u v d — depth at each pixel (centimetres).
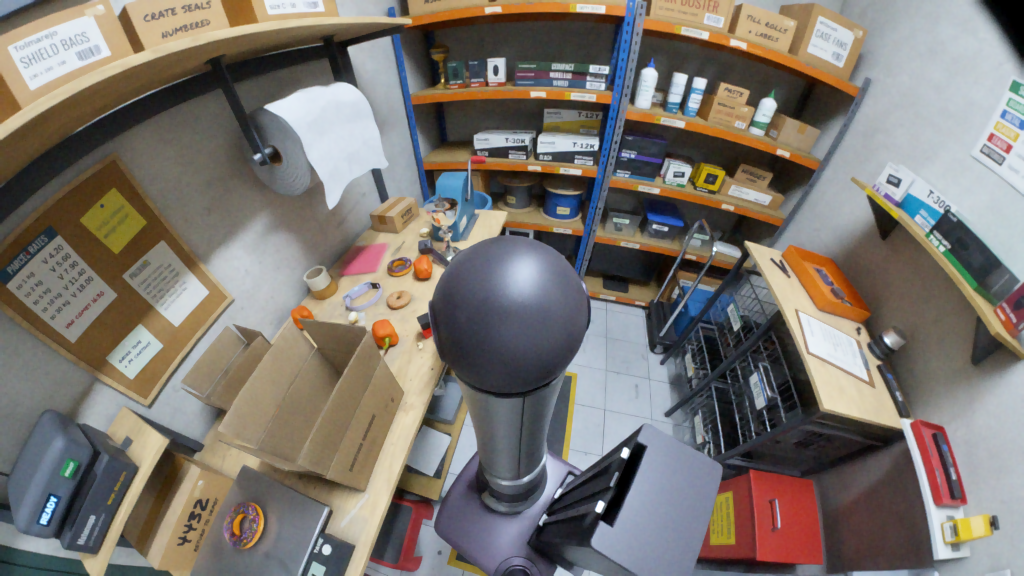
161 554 41.5
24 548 21.9
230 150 57.9
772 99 74.3
